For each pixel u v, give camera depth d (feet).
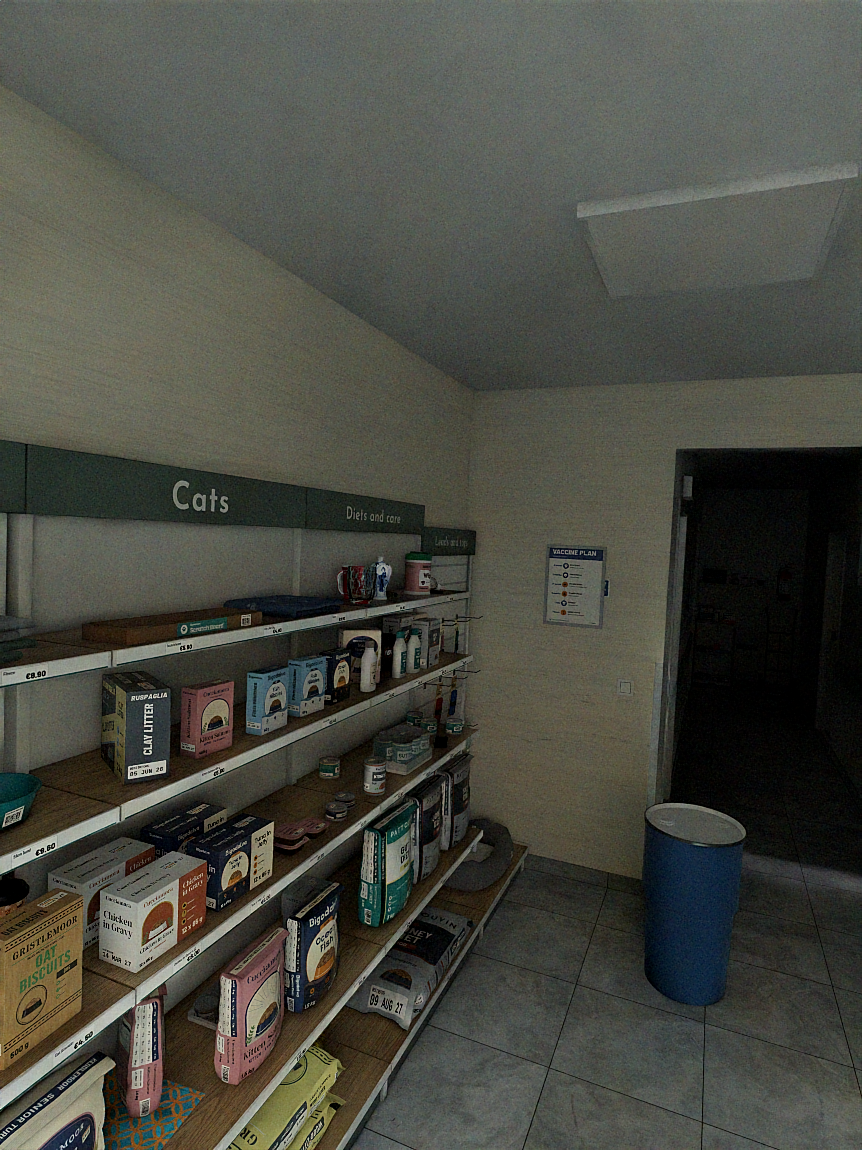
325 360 8.019
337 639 8.427
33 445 4.442
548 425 12.185
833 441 10.425
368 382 9.011
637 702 11.695
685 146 4.689
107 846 4.995
